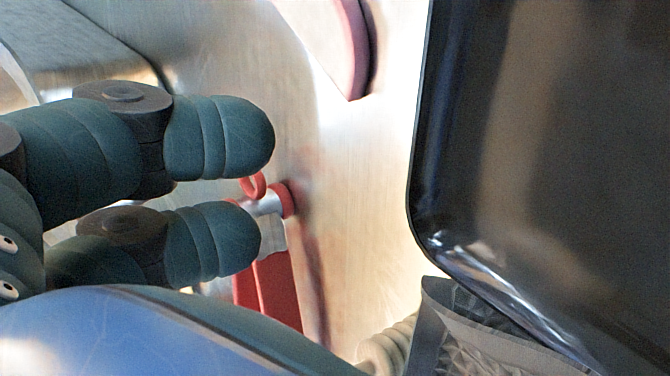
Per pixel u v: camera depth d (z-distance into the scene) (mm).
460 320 211
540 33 182
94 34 340
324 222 297
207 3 285
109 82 116
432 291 220
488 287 222
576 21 174
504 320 227
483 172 217
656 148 174
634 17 163
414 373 272
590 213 196
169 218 123
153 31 324
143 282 118
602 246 199
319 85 259
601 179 189
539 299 217
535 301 217
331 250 303
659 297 193
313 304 335
